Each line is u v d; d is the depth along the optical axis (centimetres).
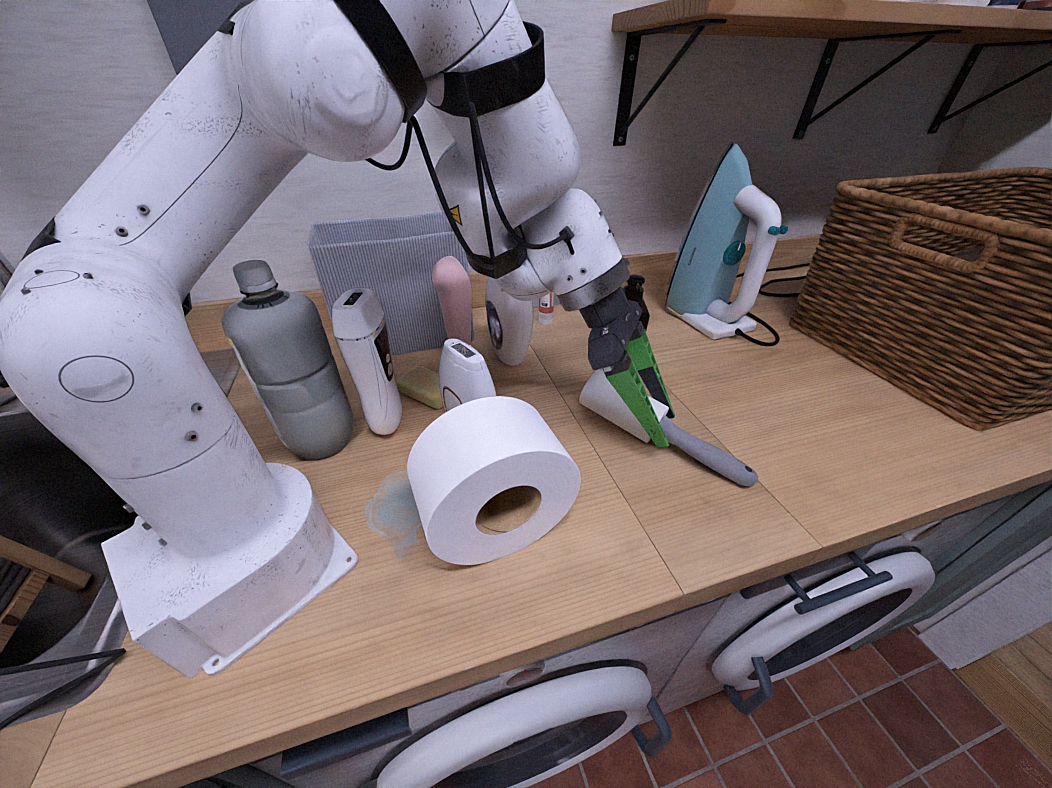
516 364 63.9
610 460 48.5
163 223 28.4
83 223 26.2
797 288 88.5
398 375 62.2
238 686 30.4
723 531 41.0
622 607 35.1
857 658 112.8
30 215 54.5
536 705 50.3
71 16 45.6
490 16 23.2
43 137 50.5
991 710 103.8
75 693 29.7
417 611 34.8
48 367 19.1
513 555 38.9
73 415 20.7
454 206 32.6
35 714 28.8
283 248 65.7
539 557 38.7
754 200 60.9
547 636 33.2
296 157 31.4
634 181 76.2
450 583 36.7
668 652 64.4
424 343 66.7
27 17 44.7
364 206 65.5
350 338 40.3
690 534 40.7
